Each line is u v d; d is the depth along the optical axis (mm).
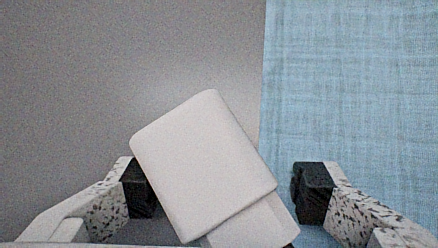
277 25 125
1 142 132
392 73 116
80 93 132
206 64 127
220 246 88
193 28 131
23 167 128
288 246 90
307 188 86
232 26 129
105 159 125
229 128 83
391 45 118
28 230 68
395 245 64
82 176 124
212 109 84
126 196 91
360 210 77
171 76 128
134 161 98
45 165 127
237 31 128
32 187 126
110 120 128
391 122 113
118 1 138
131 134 125
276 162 115
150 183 87
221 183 80
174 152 84
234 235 88
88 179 124
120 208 90
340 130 115
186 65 128
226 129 83
